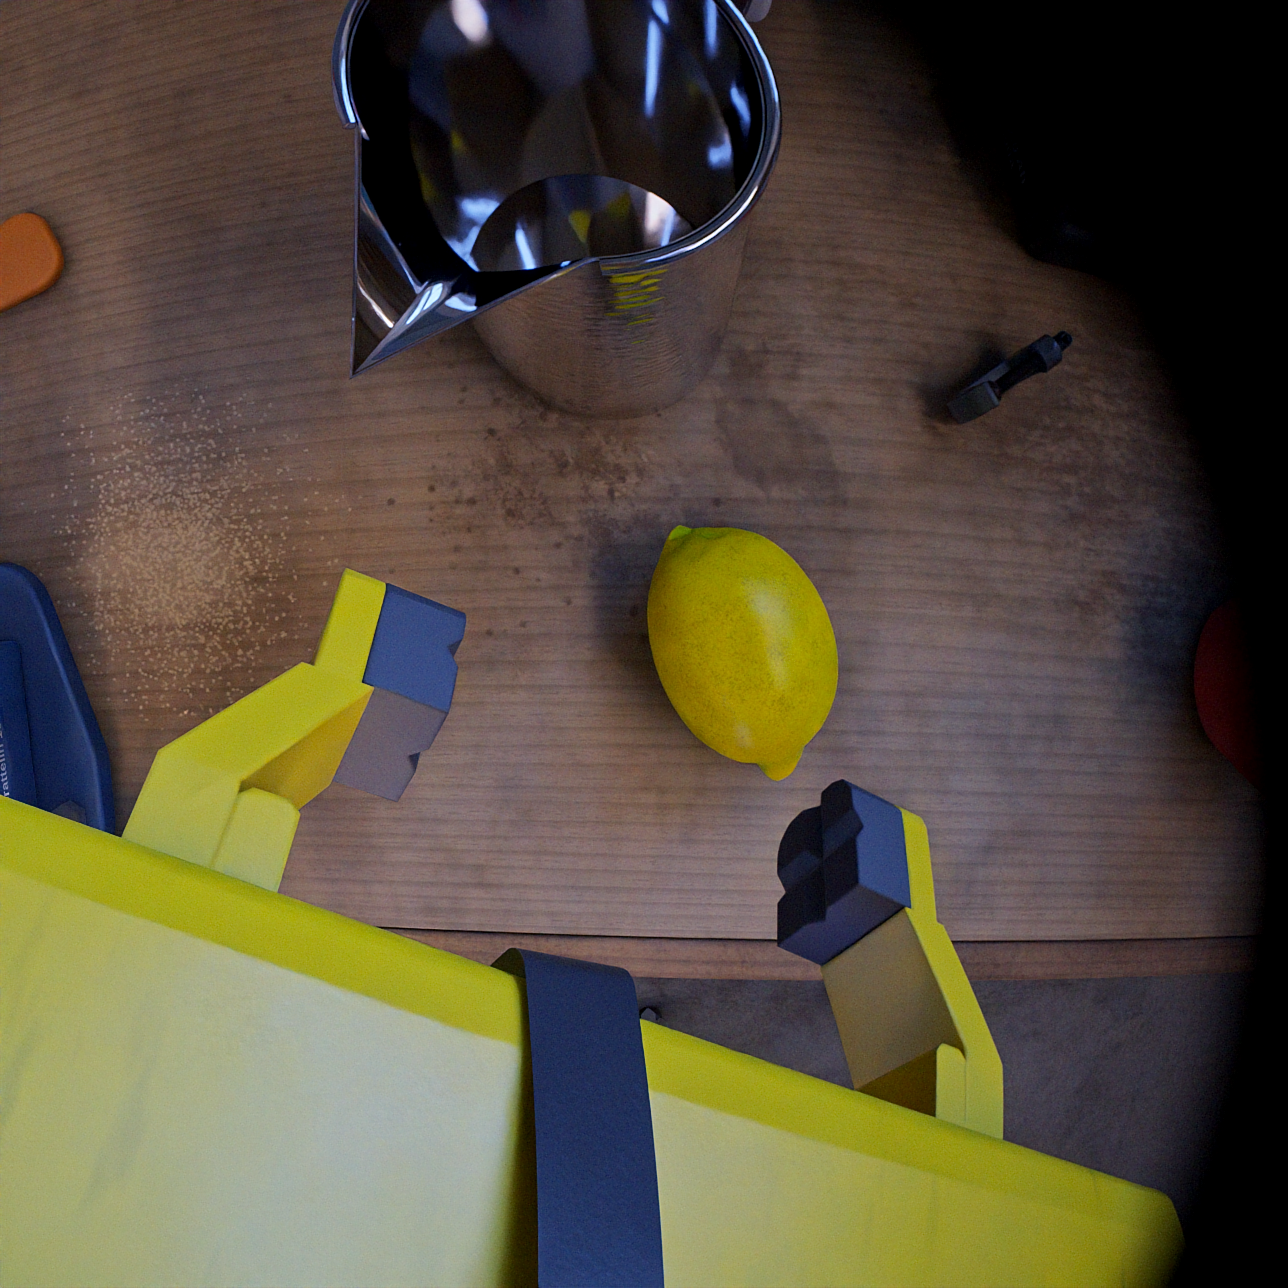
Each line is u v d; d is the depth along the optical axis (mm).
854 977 101
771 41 270
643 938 413
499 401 382
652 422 356
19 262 440
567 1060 69
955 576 310
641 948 413
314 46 362
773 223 304
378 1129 67
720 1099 70
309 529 432
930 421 297
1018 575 294
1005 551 295
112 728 499
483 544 402
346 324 399
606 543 379
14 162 439
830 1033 1140
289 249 399
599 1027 71
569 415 370
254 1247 62
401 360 394
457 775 432
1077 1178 67
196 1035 69
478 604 409
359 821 457
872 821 98
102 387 455
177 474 451
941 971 88
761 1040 1190
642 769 396
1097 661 281
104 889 74
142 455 456
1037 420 270
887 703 338
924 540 313
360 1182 65
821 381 317
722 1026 1212
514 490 390
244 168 395
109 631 486
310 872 474
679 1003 1234
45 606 486
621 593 381
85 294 445
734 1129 68
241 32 372
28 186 440
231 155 395
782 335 319
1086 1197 66
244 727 93
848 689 346
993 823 324
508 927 439
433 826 443
